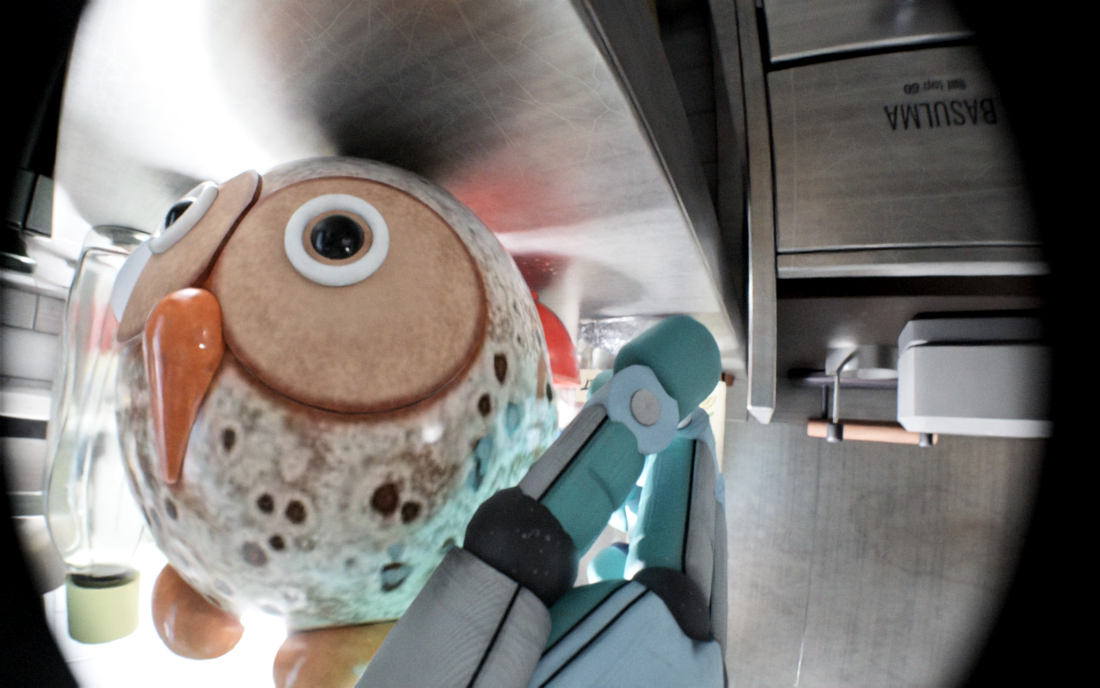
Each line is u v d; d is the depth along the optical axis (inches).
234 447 2.70
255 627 3.42
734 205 24.36
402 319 3.15
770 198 6.96
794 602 21.48
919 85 5.63
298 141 4.78
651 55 4.46
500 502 2.83
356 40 3.21
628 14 3.75
